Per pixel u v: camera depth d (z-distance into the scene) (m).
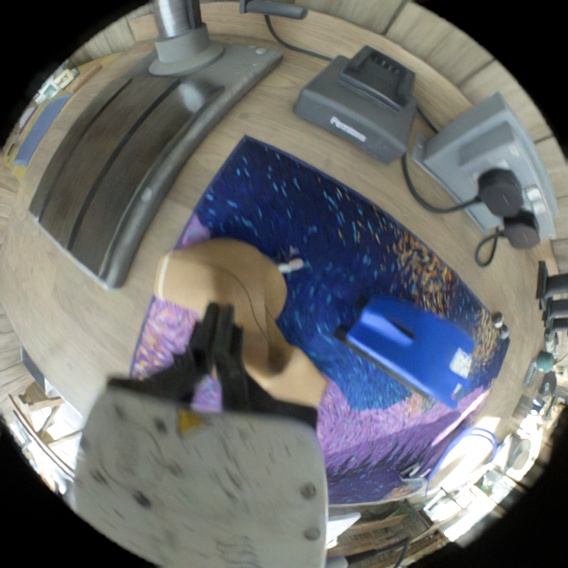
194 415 0.064
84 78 0.150
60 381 0.160
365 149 0.190
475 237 0.227
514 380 0.271
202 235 0.185
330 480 0.204
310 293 0.196
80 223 0.143
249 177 0.189
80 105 0.148
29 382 0.578
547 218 0.077
